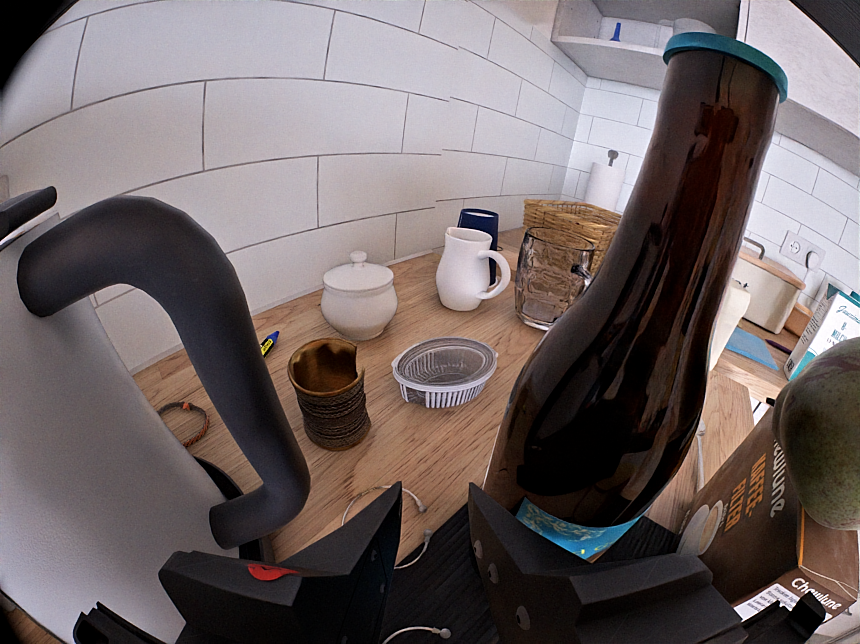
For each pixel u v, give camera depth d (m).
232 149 0.241
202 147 0.210
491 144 0.636
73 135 0.073
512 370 0.357
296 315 0.373
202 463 0.167
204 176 0.229
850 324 0.355
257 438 0.093
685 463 0.278
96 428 0.052
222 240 0.282
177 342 0.273
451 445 0.260
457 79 0.460
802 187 0.645
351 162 0.385
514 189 0.806
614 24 0.677
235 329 0.074
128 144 0.136
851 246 0.610
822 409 0.067
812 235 0.684
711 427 0.327
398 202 0.498
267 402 0.093
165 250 0.051
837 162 0.525
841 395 0.062
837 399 0.063
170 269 0.053
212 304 0.065
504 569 0.072
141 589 0.051
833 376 0.068
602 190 0.842
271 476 0.105
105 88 0.078
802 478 0.073
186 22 0.106
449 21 0.360
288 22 0.196
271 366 0.291
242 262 0.317
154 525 0.069
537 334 0.429
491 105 0.568
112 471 0.056
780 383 0.447
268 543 0.152
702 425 0.316
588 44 0.558
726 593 0.092
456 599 0.159
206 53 0.150
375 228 0.483
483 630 0.145
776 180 0.687
